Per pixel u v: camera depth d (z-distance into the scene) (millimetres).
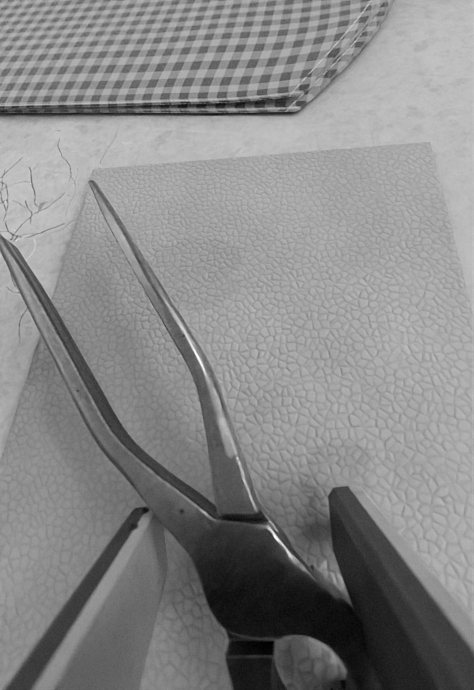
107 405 97
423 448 99
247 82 177
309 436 105
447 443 99
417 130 156
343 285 124
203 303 130
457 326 112
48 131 197
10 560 102
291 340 119
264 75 177
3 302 149
